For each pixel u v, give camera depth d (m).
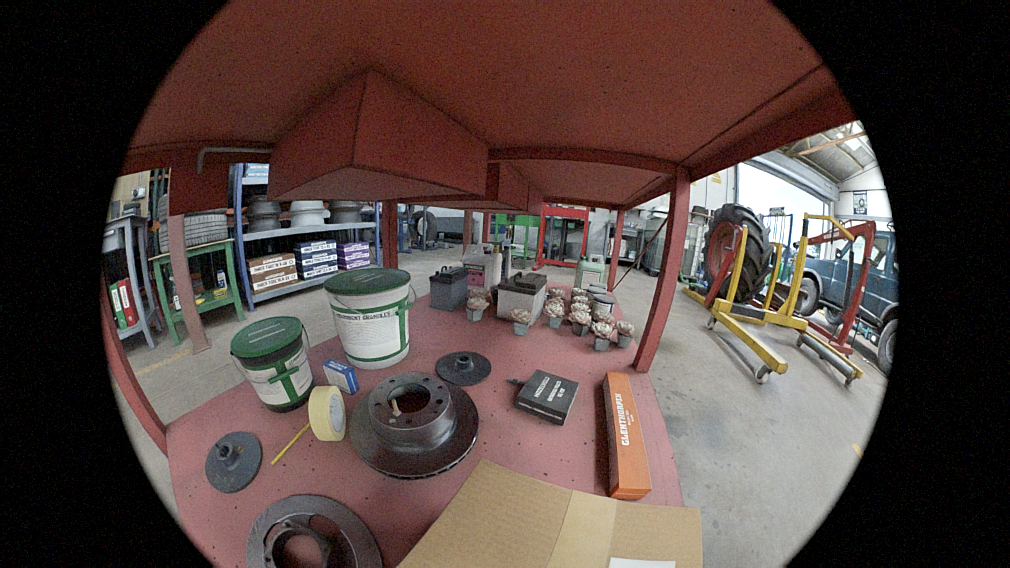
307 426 0.323
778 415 0.415
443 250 4.650
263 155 0.331
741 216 1.440
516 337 0.847
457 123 0.425
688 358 1.010
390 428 0.317
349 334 0.520
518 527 0.121
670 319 1.600
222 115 0.120
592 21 0.112
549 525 0.122
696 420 0.576
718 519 0.198
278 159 0.326
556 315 0.953
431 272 2.640
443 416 0.370
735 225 1.441
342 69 0.175
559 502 0.144
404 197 0.726
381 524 0.193
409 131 0.308
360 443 0.319
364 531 0.168
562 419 0.435
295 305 1.337
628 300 2.061
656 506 0.118
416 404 0.475
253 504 0.111
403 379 0.446
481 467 0.183
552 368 0.661
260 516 0.099
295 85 0.166
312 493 0.196
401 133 0.294
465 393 0.509
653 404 0.480
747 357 0.924
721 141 0.243
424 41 0.160
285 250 1.700
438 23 0.131
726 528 0.159
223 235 0.799
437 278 1.016
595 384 0.583
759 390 0.613
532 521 0.127
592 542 0.100
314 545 0.112
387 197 0.700
